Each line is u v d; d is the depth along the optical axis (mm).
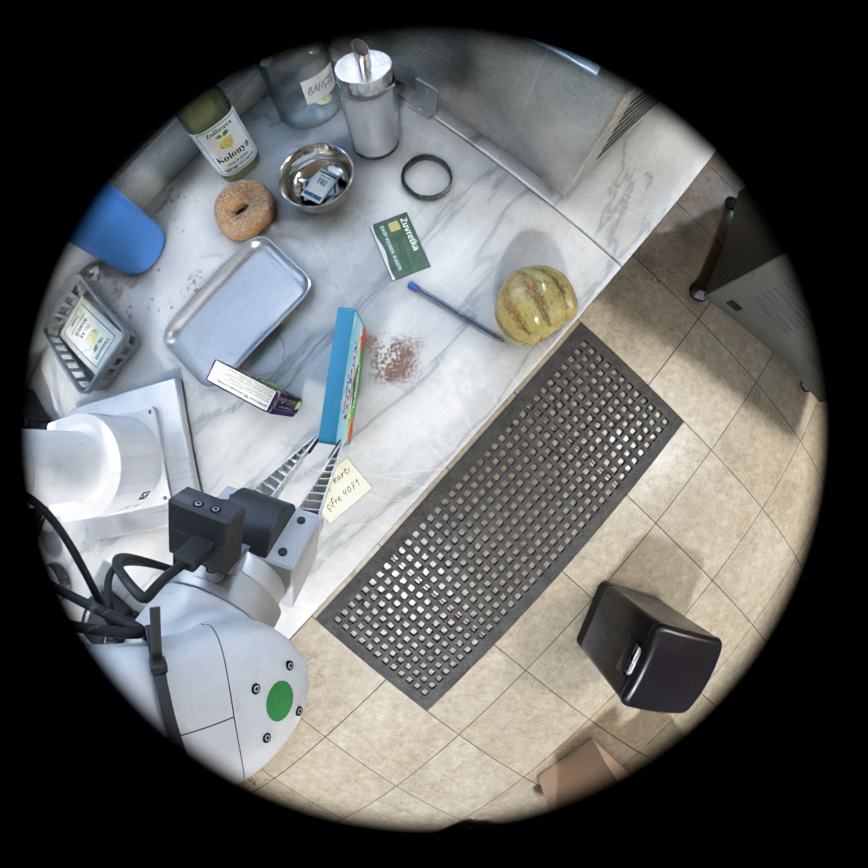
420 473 442
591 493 1356
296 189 443
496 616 1339
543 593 1342
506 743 1318
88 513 350
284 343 448
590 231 453
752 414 1367
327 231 453
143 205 448
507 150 438
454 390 446
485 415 445
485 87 370
